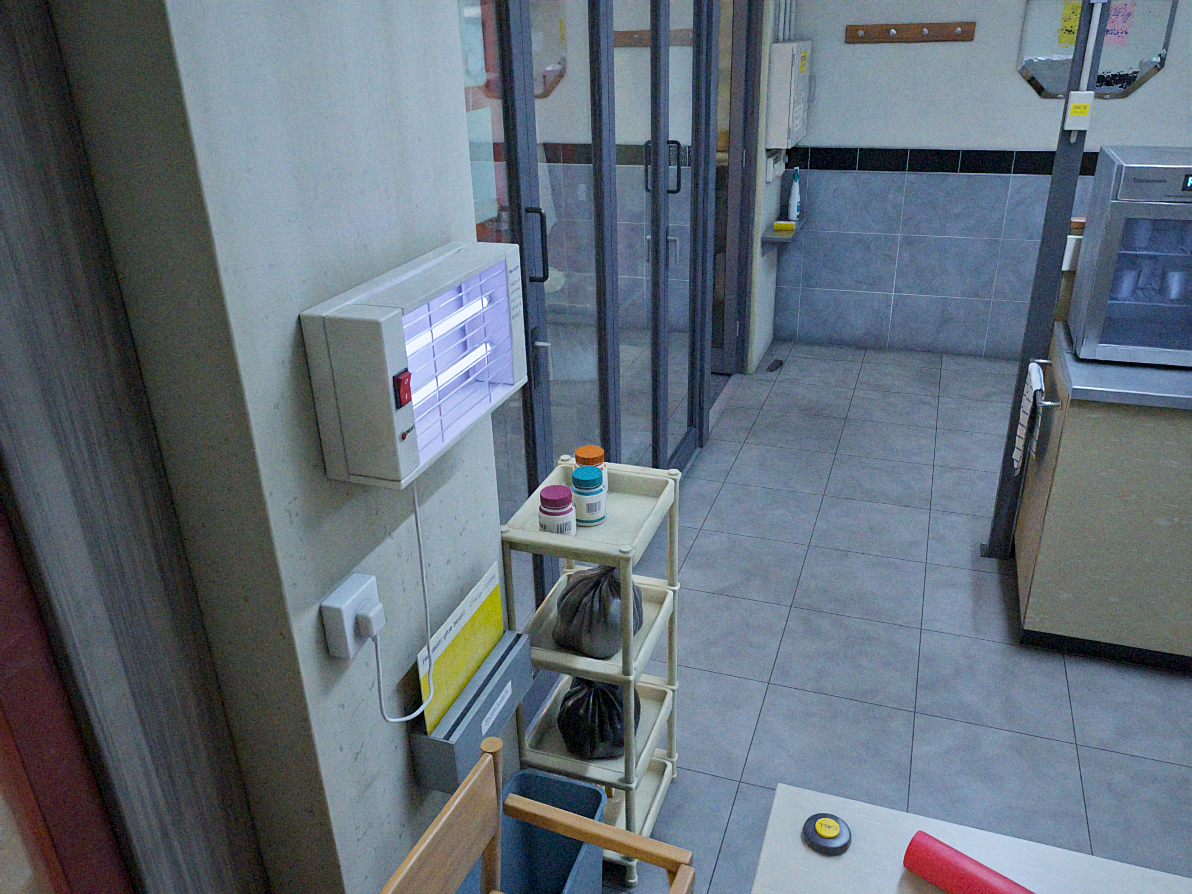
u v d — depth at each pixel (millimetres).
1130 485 2464
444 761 1522
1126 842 2152
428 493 1493
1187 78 4278
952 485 3754
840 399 4600
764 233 4727
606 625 1919
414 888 1168
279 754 1312
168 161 961
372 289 1216
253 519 1136
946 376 4839
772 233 4722
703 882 2087
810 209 5072
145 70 926
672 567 2088
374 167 1244
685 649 2845
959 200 4803
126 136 966
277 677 1244
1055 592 2655
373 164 1241
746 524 3520
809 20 4705
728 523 3530
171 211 986
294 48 1067
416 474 1216
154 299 1045
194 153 947
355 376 1138
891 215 4944
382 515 1369
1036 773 2351
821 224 5085
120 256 1036
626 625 1781
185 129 938
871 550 3327
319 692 1271
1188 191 2291
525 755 2035
